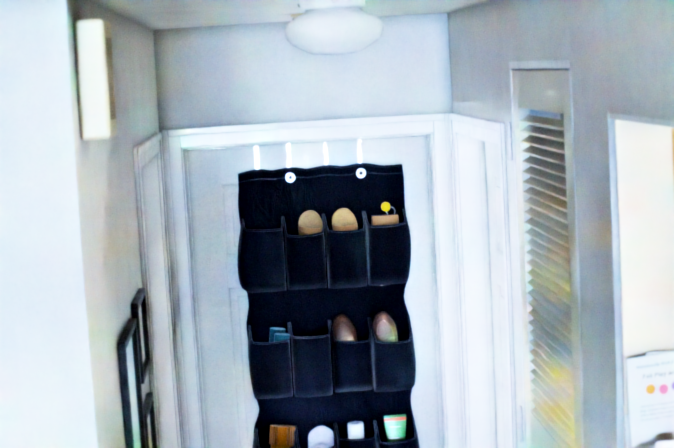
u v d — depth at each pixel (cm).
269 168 475.1
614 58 255.9
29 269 235.8
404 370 475.6
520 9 340.9
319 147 475.3
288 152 474.6
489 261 464.6
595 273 282.0
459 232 463.7
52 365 237.6
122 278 306.3
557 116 361.4
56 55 232.6
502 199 375.6
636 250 266.1
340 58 464.3
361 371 473.8
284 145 474.6
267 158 474.7
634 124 263.7
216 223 475.8
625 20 246.1
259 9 362.4
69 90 233.3
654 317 267.6
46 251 235.6
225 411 482.3
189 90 462.6
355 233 468.6
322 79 464.6
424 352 484.2
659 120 229.8
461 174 461.3
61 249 235.8
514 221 368.5
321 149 475.4
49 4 231.6
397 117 465.7
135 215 350.4
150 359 347.1
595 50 269.7
